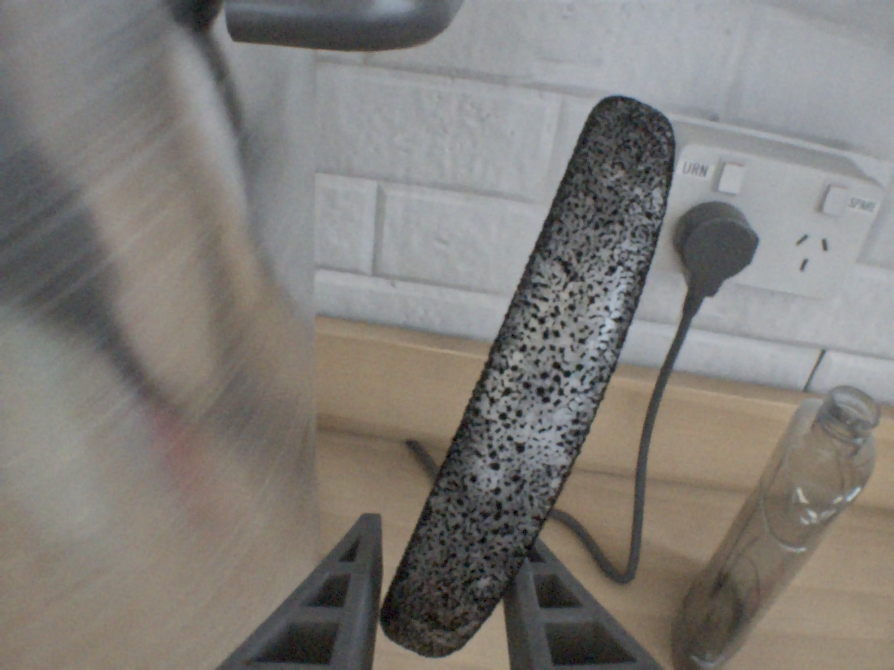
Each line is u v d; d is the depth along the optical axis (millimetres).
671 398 439
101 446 135
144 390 137
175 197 124
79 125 101
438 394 461
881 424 430
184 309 138
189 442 157
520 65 349
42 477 128
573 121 364
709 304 420
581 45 338
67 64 94
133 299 125
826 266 347
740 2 315
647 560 429
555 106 362
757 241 325
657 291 420
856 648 380
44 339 114
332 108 376
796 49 322
